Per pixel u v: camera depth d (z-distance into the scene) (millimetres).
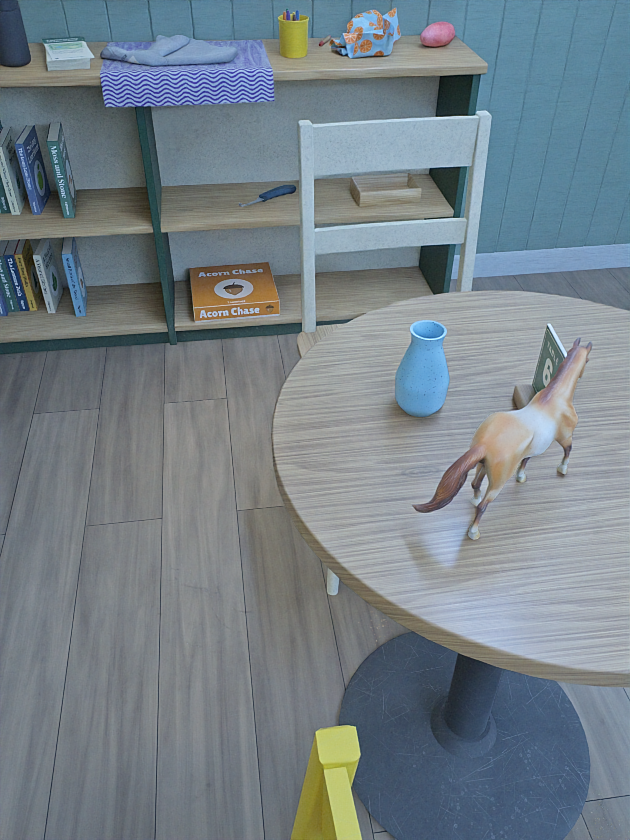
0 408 2099
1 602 1598
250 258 2511
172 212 2164
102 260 2438
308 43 2064
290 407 919
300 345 1551
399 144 1416
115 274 2476
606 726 1401
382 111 2263
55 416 2075
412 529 768
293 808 1280
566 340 1041
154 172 2054
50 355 2300
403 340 1037
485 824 1244
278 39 2093
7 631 1543
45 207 2175
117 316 2346
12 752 1351
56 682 1456
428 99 2261
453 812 1256
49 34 2021
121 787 1305
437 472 833
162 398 2143
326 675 1472
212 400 2138
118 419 2068
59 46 1904
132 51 1911
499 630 676
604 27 2222
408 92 2239
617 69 2307
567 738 1362
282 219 2138
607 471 838
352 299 2444
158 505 1819
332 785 455
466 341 1036
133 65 1870
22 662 1489
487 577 721
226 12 2047
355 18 1999
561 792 1288
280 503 1828
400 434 883
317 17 2088
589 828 1264
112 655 1501
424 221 1514
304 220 1450
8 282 2292
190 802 1286
